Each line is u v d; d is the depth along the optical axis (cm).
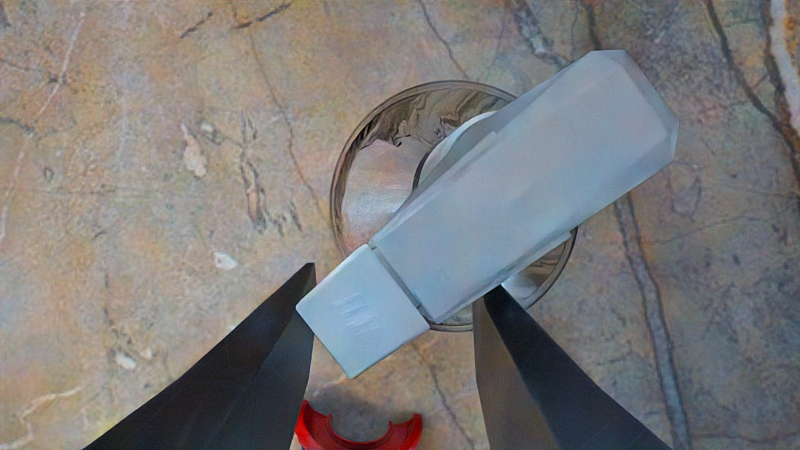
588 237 32.4
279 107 33.3
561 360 8.4
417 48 33.5
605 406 7.5
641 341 31.8
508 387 8.7
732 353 31.7
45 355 32.2
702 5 33.4
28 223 32.9
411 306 8.3
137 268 32.6
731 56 33.1
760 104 32.9
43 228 32.9
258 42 33.6
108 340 32.3
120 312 32.4
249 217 32.7
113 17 33.9
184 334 32.2
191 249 32.6
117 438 6.8
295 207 32.8
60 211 32.9
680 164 32.6
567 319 32.0
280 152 33.1
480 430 31.5
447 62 33.4
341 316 8.2
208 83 33.5
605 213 32.5
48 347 32.3
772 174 32.5
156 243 32.7
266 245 32.6
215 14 33.8
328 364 32.0
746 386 31.5
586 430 7.1
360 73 33.4
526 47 33.4
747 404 31.4
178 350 32.2
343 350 8.3
